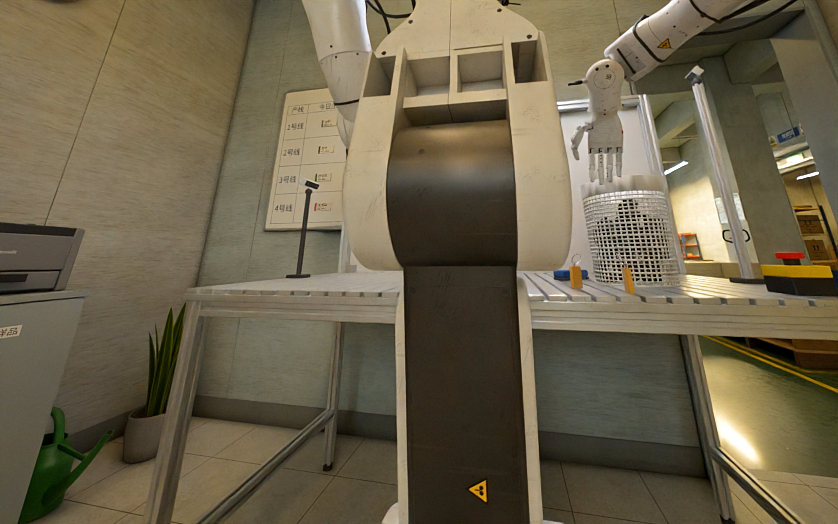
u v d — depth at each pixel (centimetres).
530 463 26.0
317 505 105.0
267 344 166.6
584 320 58.5
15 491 87.3
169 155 175.2
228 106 215.0
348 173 26.4
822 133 150.2
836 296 54.8
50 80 130.5
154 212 166.0
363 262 28.2
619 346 133.6
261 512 102.3
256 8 243.4
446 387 26.8
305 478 117.8
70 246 105.3
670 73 588.4
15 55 121.5
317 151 192.5
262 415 156.6
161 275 167.5
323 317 67.7
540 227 23.7
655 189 77.3
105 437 103.2
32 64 125.8
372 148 27.2
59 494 101.9
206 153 197.1
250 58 229.5
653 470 120.1
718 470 100.1
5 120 118.1
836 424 152.9
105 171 146.7
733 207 85.9
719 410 167.2
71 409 130.8
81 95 139.9
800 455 129.6
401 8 212.1
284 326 167.4
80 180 137.9
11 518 86.3
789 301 51.9
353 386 151.7
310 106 203.4
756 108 528.9
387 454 131.8
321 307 68.4
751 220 486.1
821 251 656.2
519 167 24.1
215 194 201.6
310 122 199.8
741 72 523.9
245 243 186.7
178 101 181.9
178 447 68.4
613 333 135.3
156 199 167.3
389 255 27.0
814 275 56.6
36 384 92.2
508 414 25.9
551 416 131.8
